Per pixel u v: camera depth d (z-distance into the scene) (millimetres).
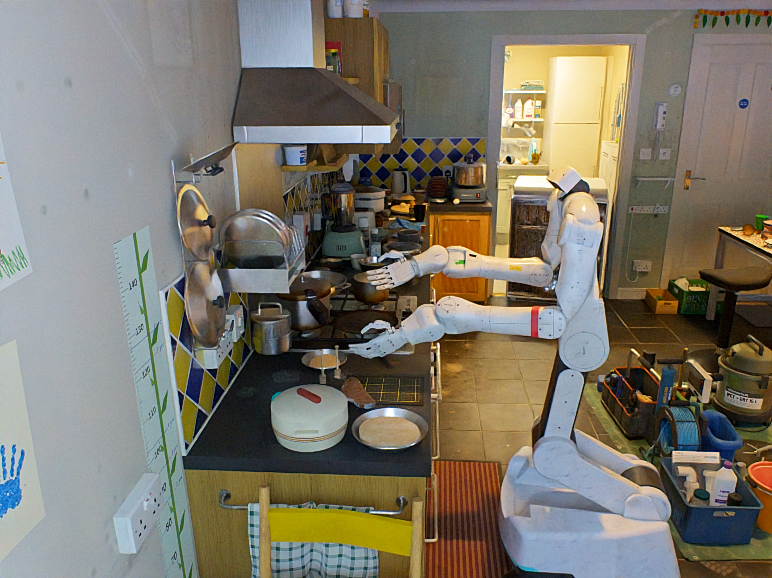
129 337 1261
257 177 2164
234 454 1548
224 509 1588
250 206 2084
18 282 913
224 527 1607
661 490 2126
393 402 1785
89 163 1103
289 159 2543
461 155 4990
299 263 1990
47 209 981
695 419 2835
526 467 2401
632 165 4937
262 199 2234
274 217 1749
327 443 1555
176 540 1513
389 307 2518
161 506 1346
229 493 1566
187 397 1560
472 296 4740
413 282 2794
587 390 3751
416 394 1829
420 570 1408
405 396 1818
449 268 2134
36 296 957
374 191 4215
